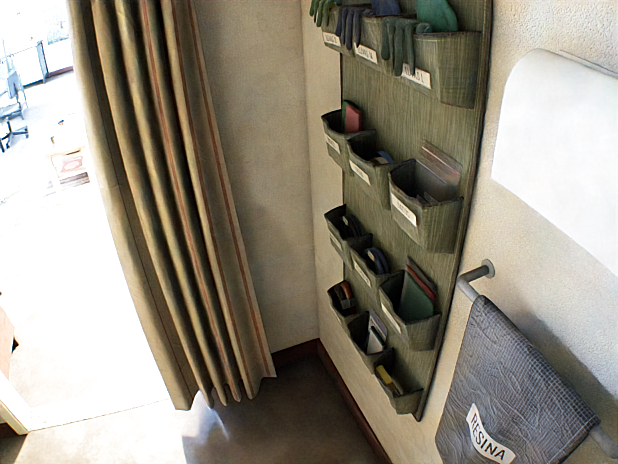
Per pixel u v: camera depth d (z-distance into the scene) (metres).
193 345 1.708
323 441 1.760
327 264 1.679
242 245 1.506
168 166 1.213
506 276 0.717
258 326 1.763
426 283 0.967
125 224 1.247
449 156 0.780
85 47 0.937
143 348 2.213
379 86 0.947
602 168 0.335
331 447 1.734
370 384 1.562
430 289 0.948
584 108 0.344
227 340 1.797
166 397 1.956
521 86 0.410
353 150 1.011
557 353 0.621
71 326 2.336
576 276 0.556
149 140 1.120
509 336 0.618
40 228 3.214
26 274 2.736
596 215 0.355
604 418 0.526
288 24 1.270
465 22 0.623
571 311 0.578
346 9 0.783
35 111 6.036
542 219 0.603
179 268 1.374
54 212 3.394
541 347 0.658
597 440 0.455
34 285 2.638
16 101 5.970
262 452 1.724
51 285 2.637
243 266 1.573
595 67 0.427
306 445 1.747
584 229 0.374
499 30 0.570
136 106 1.063
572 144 0.363
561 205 0.398
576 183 0.371
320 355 2.119
